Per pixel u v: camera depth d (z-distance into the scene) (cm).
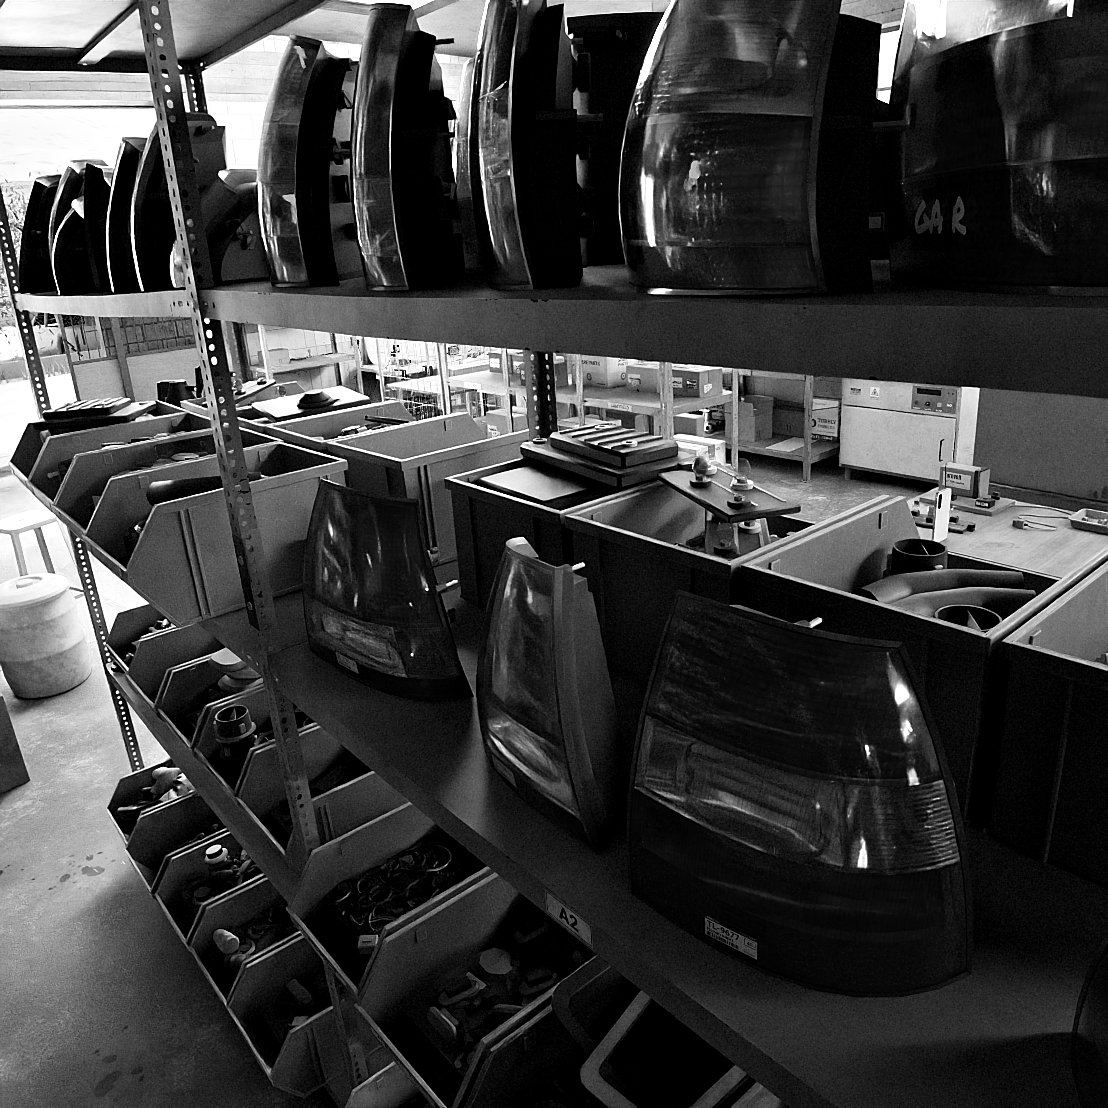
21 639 379.5
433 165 93.1
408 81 88.0
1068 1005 68.2
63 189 200.3
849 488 617.8
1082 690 76.7
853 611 92.6
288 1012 196.5
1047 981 70.7
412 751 111.3
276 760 180.8
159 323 1014.3
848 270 51.4
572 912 83.9
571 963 134.8
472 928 137.9
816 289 50.1
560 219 73.8
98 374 976.4
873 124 49.8
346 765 192.2
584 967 118.2
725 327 51.6
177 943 244.5
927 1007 69.5
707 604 76.8
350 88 112.3
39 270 218.7
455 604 154.5
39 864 280.4
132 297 141.9
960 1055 65.0
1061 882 81.4
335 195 109.0
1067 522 271.0
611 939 79.8
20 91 613.6
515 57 69.2
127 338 995.1
